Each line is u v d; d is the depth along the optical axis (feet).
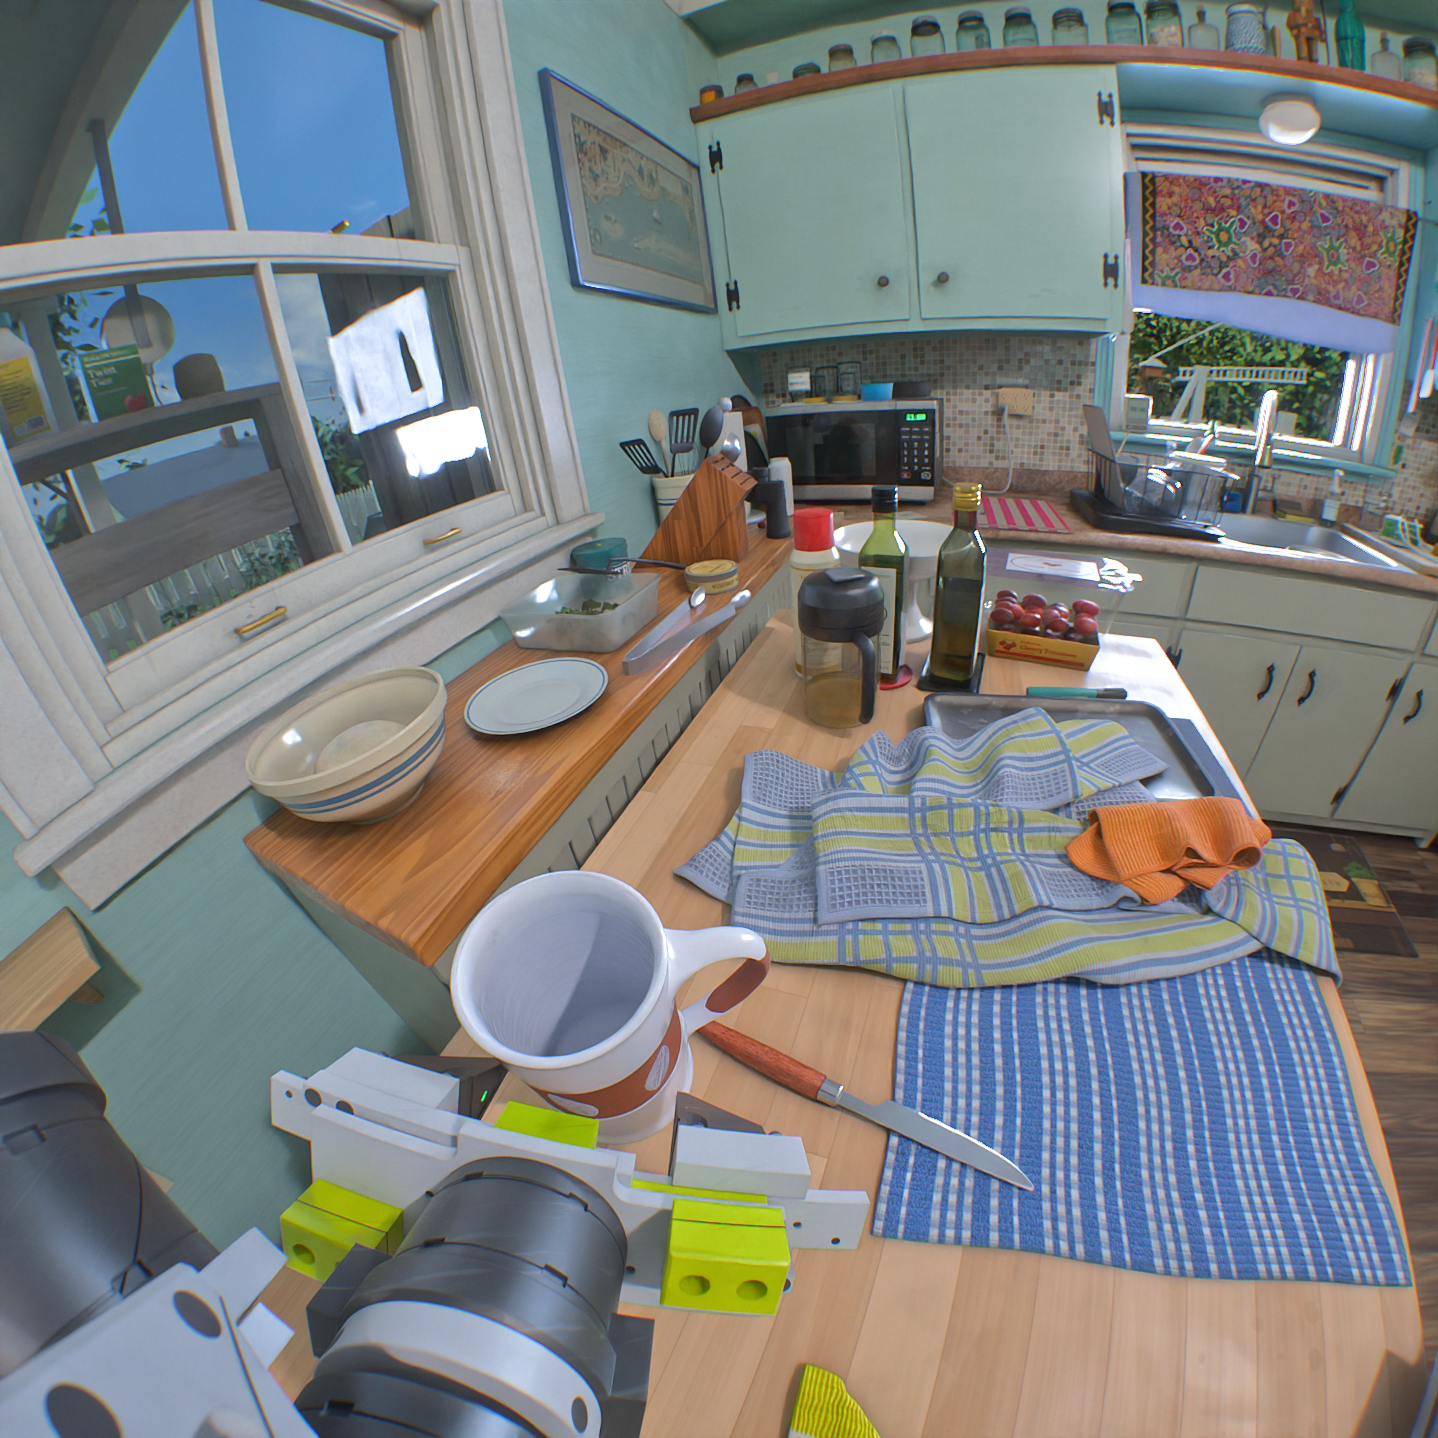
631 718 2.245
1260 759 4.077
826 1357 0.568
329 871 1.545
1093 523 4.009
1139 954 0.987
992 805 1.365
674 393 4.395
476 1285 0.243
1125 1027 0.929
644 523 4.255
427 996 1.782
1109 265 3.336
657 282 3.773
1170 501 3.797
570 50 2.346
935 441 4.568
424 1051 2.648
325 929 2.030
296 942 1.966
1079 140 2.844
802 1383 0.527
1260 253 2.965
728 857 1.528
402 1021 2.509
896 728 2.007
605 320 3.369
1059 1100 0.846
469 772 1.938
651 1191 0.435
